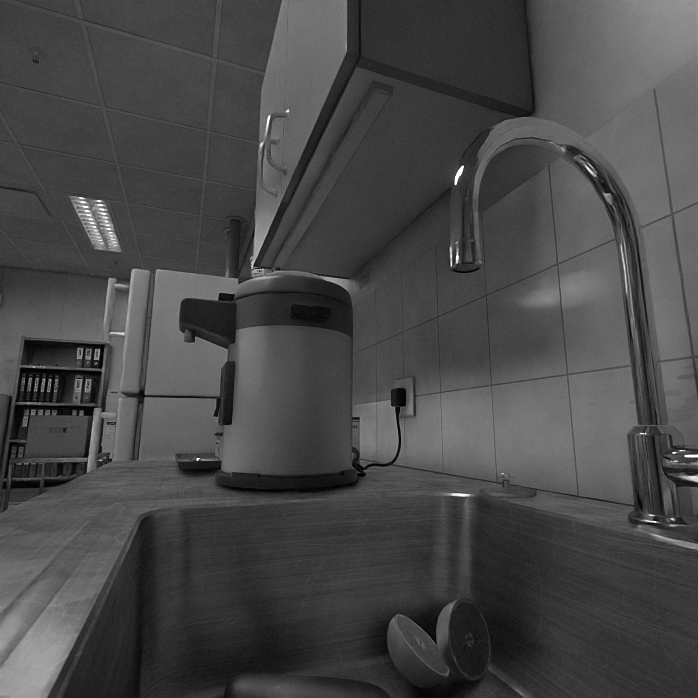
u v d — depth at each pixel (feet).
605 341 1.685
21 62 7.581
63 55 7.435
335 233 3.489
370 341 3.862
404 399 3.096
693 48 1.470
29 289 17.245
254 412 2.013
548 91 2.081
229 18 6.752
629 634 1.111
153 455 3.887
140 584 1.263
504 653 1.492
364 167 2.609
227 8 6.592
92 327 17.797
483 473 2.305
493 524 1.630
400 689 1.405
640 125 1.612
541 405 1.964
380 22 1.901
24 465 15.354
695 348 1.384
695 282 1.398
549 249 1.984
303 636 1.512
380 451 3.510
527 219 2.130
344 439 2.142
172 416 3.997
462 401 2.523
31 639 0.537
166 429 3.961
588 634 1.215
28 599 0.649
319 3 2.336
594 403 1.711
